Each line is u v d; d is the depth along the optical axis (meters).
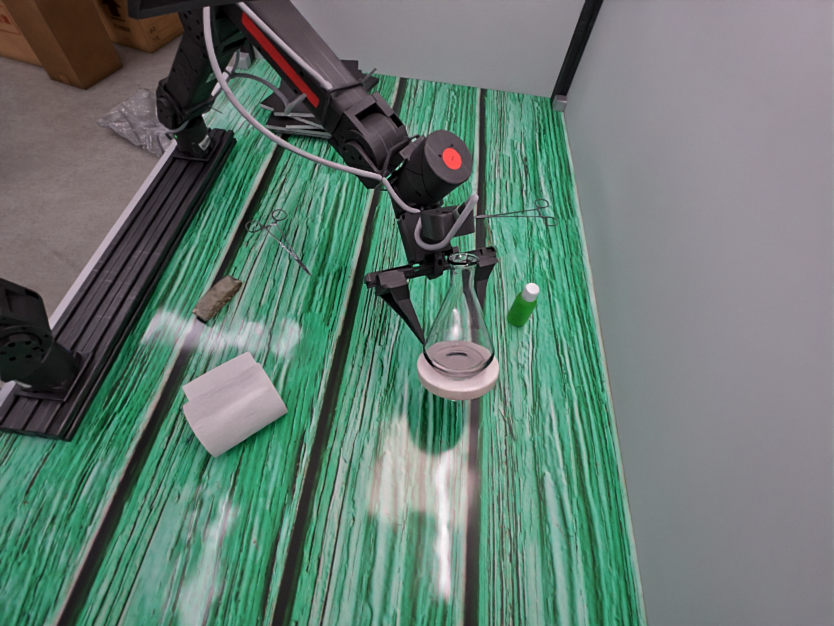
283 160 0.861
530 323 0.689
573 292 0.732
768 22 0.408
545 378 0.636
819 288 0.324
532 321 0.692
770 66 0.400
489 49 1.000
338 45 1.027
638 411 0.553
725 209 0.439
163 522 0.491
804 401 0.324
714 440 0.413
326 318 0.663
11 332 0.435
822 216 0.328
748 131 0.419
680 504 0.448
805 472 0.315
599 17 0.880
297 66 0.455
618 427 0.598
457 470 0.552
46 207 1.672
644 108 0.640
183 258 0.704
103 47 2.129
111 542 0.475
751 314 0.387
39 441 0.527
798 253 0.346
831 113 0.330
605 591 0.489
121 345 0.603
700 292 0.462
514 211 0.833
